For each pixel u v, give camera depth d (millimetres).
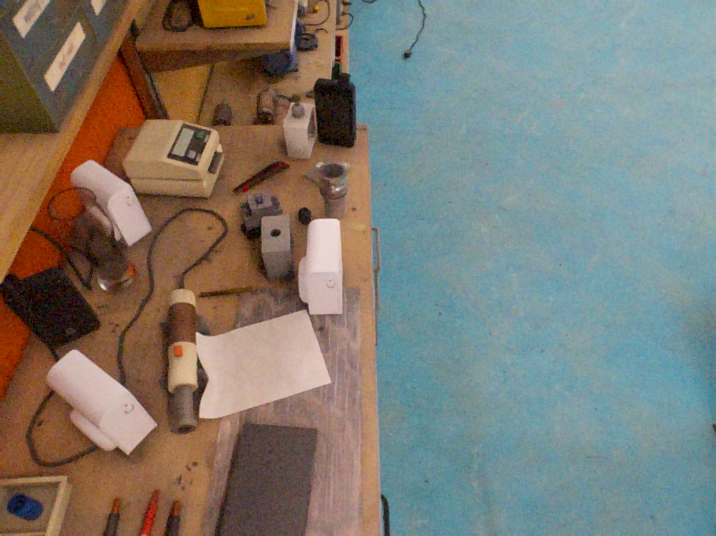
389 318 1948
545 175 2409
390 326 1927
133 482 751
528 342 1880
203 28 1286
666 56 2989
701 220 2227
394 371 1816
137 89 1338
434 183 2386
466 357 1846
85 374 706
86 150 1118
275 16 1318
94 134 1153
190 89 1709
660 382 1781
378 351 1865
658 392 1760
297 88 1836
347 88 1071
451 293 2014
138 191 1092
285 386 834
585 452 1641
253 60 1947
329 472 753
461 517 1531
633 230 2198
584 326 1918
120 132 1235
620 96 2767
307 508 715
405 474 1606
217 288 957
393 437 1676
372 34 3184
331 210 1036
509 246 2154
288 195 1101
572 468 1612
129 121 1328
